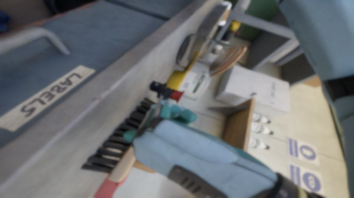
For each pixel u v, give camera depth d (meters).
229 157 0.078
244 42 1.428
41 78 0.138
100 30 0.199
